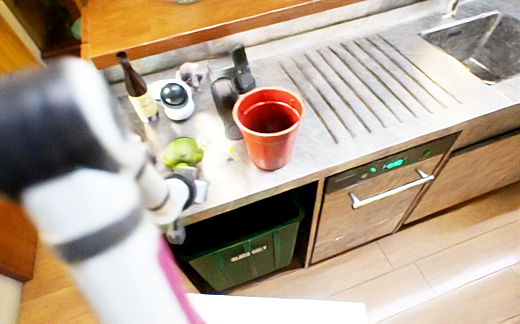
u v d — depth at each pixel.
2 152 0.138
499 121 1.032
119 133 0.168
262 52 1.091
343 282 1.469
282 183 0.771
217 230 1.577
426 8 1.197
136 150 0.272
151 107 0.900
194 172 0.559
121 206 0.170
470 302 1.380
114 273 0.172
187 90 0.875
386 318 1.370
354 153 0.810
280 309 0.605
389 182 1.060
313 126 0.880
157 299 0.186
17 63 2.249
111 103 0.171
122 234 0.168
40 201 0.152
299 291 1.458
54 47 2.730
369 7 1.117
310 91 0.974
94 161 0.155
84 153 0.150
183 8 0.991
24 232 1.640
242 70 0.940
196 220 0.763
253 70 1.064
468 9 1.204
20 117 0.139
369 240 1.516
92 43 0.897
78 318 1.454
